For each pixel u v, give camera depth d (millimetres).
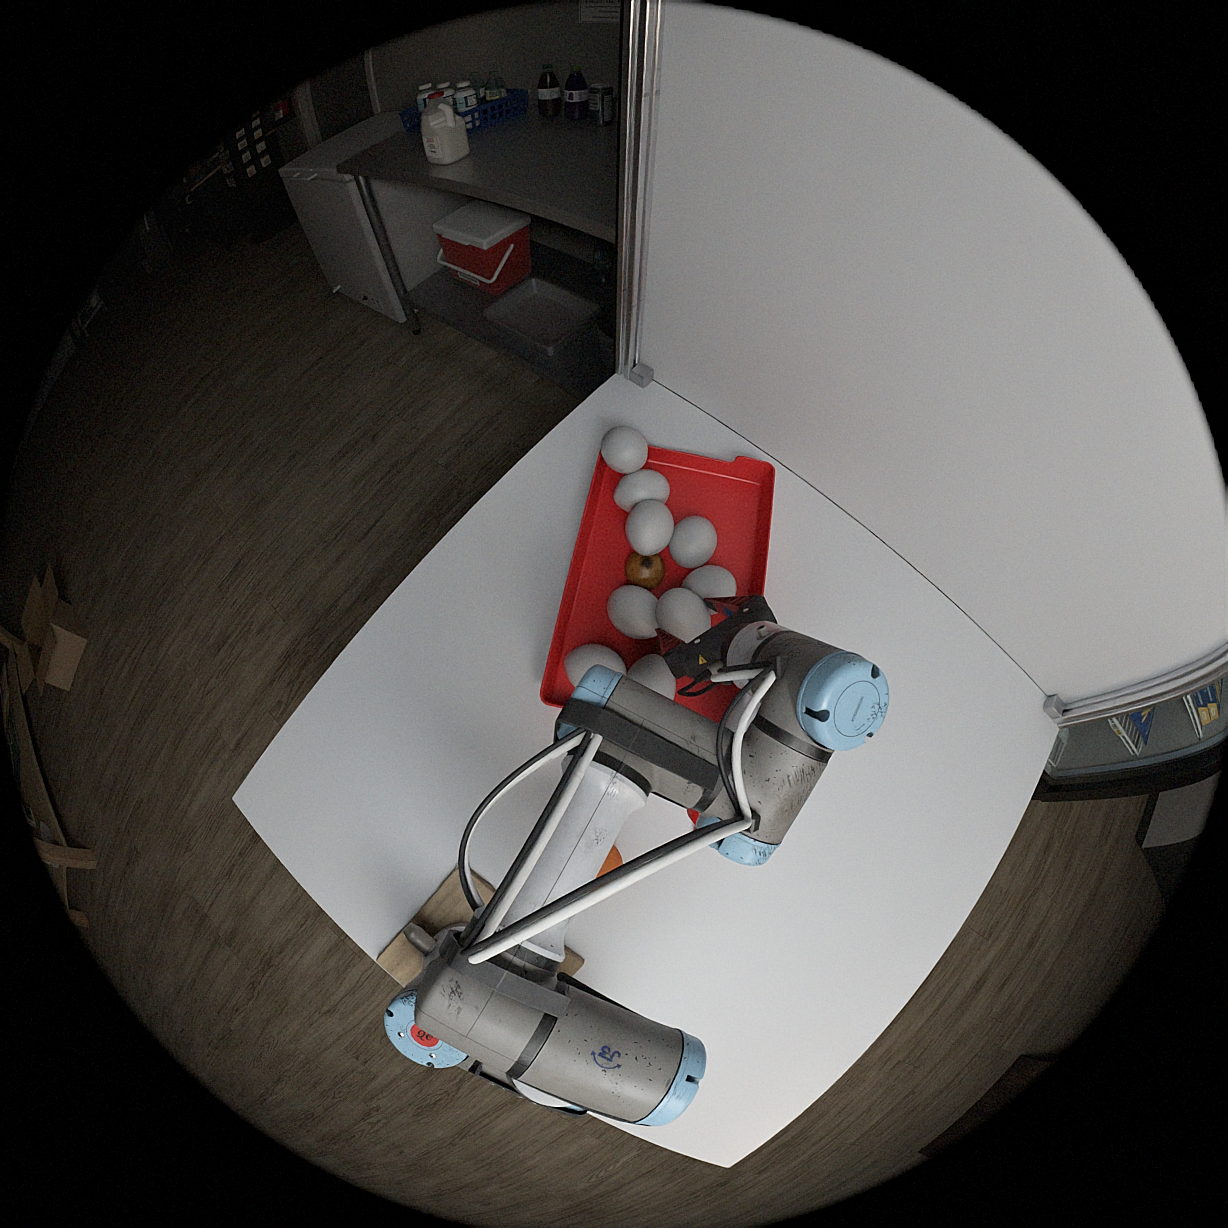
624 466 679
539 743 654
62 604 1400
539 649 688
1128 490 338
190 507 1650
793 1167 981
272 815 613
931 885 598
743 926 590
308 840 606
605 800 314
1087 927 1203
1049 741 653
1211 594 267
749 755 335
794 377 609
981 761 647
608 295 1623
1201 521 245
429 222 1547
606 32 709
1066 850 1319
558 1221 859
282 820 612
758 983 566
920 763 648
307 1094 1031
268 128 1544
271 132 1568
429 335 1864
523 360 1530
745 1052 534
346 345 1863
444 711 663
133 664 1464
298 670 1482
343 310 1934
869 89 208
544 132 988
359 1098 1062
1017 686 679
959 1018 1160
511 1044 219
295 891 1287
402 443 1711
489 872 607
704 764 325
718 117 339
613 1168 1018
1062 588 514
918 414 514
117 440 1785
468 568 717
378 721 656
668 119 371
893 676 683
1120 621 452
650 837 623
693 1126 493
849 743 307
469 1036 219
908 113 209
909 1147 924
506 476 758
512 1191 945
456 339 1854
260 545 1601
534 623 697
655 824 628
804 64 217
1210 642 293
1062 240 207
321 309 1946
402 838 615
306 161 1147
